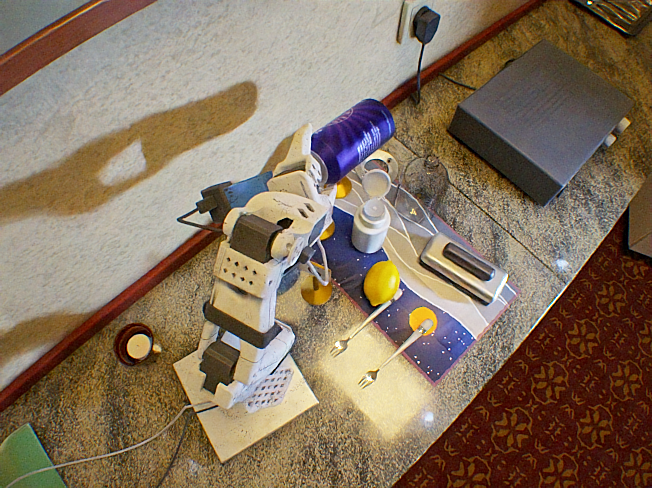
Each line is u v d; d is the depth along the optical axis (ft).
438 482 4.188
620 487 4.084
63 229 1.444
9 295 1.443
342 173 1.403
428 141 2.535
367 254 2.205
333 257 2.197
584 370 4.681
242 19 1.365
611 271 5.235
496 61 2.867
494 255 2.208
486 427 4.429
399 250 2.216
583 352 4.776
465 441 4.368
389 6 1.900
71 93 1.102
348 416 1.861
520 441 4.354
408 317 2.059
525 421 4.447
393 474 1.751
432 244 2.112
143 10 1.082
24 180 1.177
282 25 1.520
